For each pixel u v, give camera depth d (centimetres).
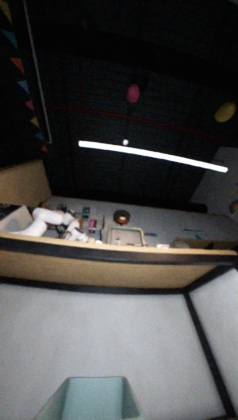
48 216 79.5
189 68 143.4
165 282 82.0
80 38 120.5
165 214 207.5
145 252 51.1
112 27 159.5
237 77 145.7
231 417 41.0
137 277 73.2
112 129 260.1
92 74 195.2
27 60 180.6
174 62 139.8
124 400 34.6
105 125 252.5
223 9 144.4
